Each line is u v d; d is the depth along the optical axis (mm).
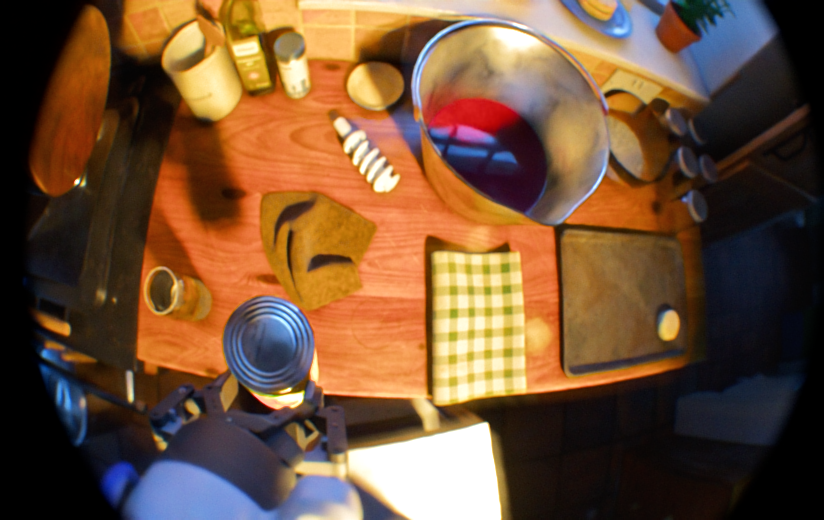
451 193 554
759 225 1235
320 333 563
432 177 593
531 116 682
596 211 701
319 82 669
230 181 595
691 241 739
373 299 590
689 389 1612
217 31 386
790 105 560
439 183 570
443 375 548
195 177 584
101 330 477
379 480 633
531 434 1435
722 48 578
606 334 641
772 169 675
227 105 603
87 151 221
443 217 643
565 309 621
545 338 621
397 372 568
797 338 1671
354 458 638
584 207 698
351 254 595
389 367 568
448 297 574
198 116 592
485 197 460
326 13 568
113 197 505
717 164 755
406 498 631
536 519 1329
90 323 472
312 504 101
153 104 600
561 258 643
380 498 623
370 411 1227
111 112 525
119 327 489
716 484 790
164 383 1217
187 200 572
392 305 593
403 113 680
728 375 1687
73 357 612
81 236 460
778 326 1899
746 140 797
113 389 969
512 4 583
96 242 471
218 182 590
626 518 1223
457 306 575
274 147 623
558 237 671
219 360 521
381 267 605
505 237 653
